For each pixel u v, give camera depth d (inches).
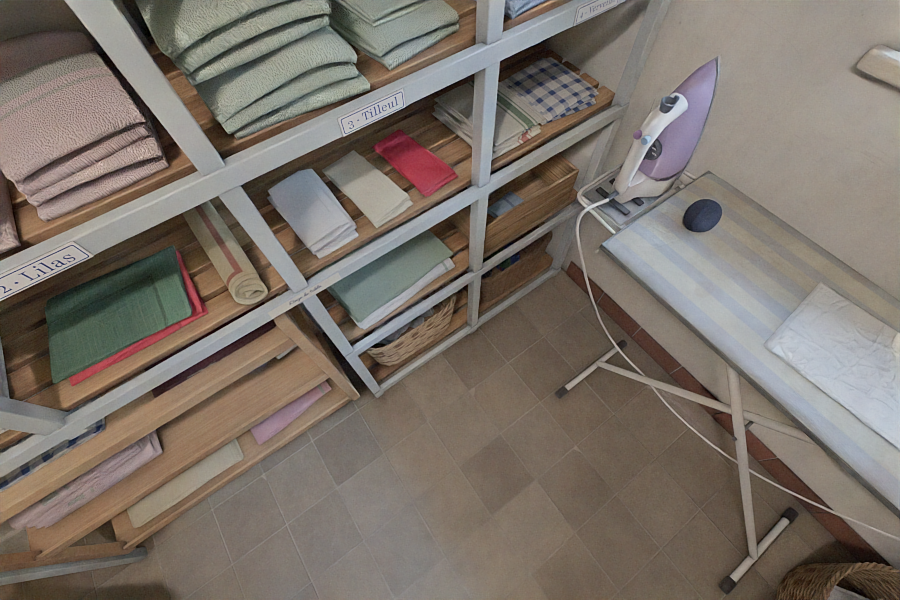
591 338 65.63
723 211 34.03
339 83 22.62
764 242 32.41
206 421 44.70
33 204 18.25
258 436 53.29
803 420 26.10
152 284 30.64
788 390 26.82
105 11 13.91
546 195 48.66
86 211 19.42
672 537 52.24
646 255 32.17
